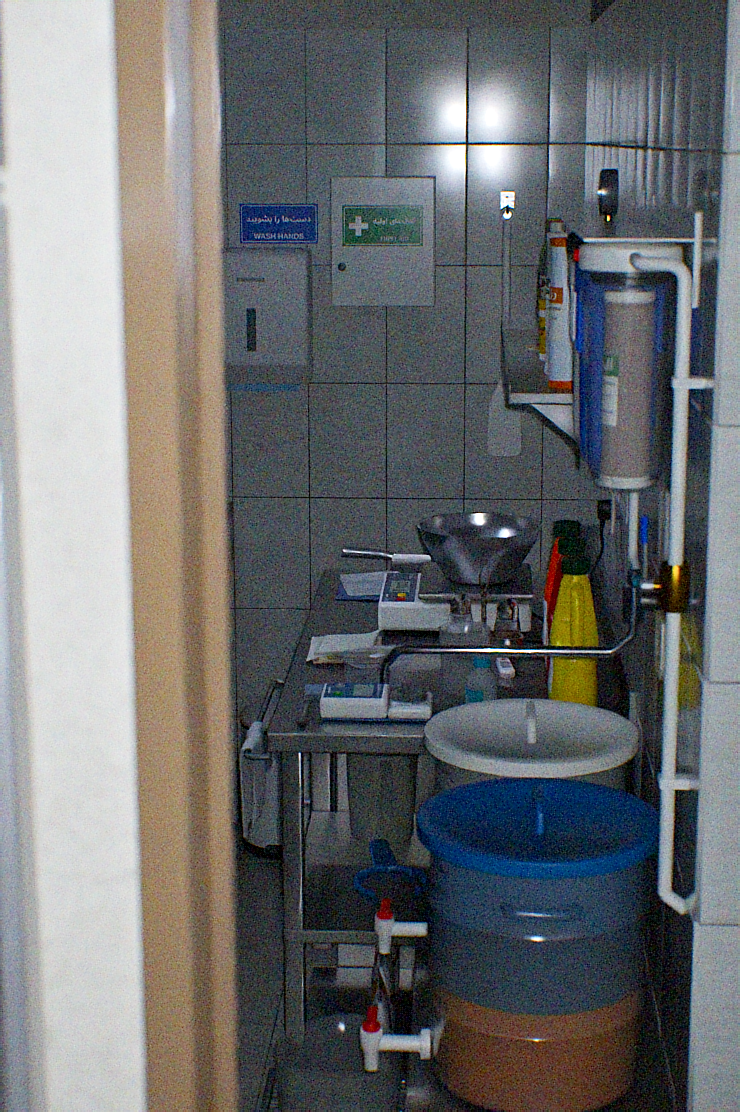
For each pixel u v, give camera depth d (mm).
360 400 4858
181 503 994
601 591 3795
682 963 2374
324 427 4878
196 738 1056
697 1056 2287
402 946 3852
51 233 971
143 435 986
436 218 4747
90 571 1009
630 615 2614
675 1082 2441
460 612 3581
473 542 3697
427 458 4881
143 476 990
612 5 3792
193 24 1007
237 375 4756
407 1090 2523
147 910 1044
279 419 4880
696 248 2285
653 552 2811
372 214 4639
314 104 4703
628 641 2631
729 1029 2277
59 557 1009
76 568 1010
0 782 968
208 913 1111
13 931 986
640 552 3031
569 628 3217
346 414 4868
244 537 4953
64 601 1014
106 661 1020
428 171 4724
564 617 3224
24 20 949
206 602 1076
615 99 3683
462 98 4680
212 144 1020
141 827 1033
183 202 990
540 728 2892
